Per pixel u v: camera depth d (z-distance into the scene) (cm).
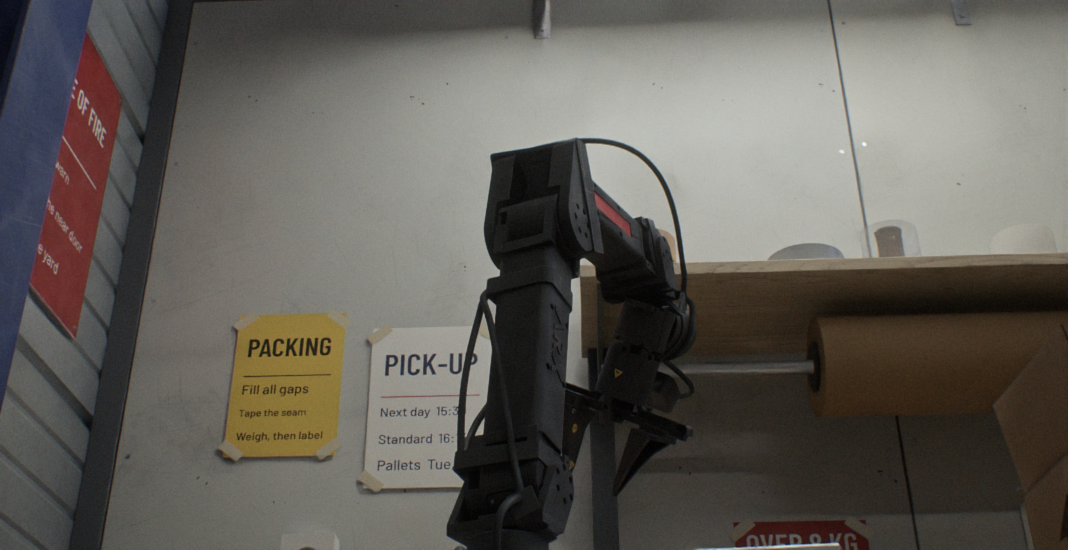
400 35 257.1
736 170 237.0
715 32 254.0
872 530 200.7
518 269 109.1
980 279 192.7
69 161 208.1
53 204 201.3
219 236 234.4
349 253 231.3
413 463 209.7
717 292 195.8
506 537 91.1
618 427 211.8
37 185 159.1
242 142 245.1
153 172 242.2
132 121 242.6
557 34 255.5
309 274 229.4
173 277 230.3
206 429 214.8
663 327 133.0
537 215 111.4
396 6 261.1
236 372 219.6
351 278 228.6
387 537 203.9
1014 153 236.3
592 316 202.6
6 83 152.0
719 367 194.6
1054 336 146.3
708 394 214.2
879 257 190.8
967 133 239.0
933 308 200.9
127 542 205.3
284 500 207.8
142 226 236.1
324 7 261.8
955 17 252.8
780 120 242.4
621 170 238.1
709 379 215.6
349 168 240.9
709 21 255.5
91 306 217.8
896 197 232.5
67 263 206.2
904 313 202.4
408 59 253.8
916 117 241.4
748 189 234.7
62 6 168.5
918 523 201.4
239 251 232.5
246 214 236.6
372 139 244.1
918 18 253.7
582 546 201.8
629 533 202.5
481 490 96.0
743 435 210.2
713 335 208.8
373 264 229.9
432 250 230.9
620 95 247.0
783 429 210.4
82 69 214.7
